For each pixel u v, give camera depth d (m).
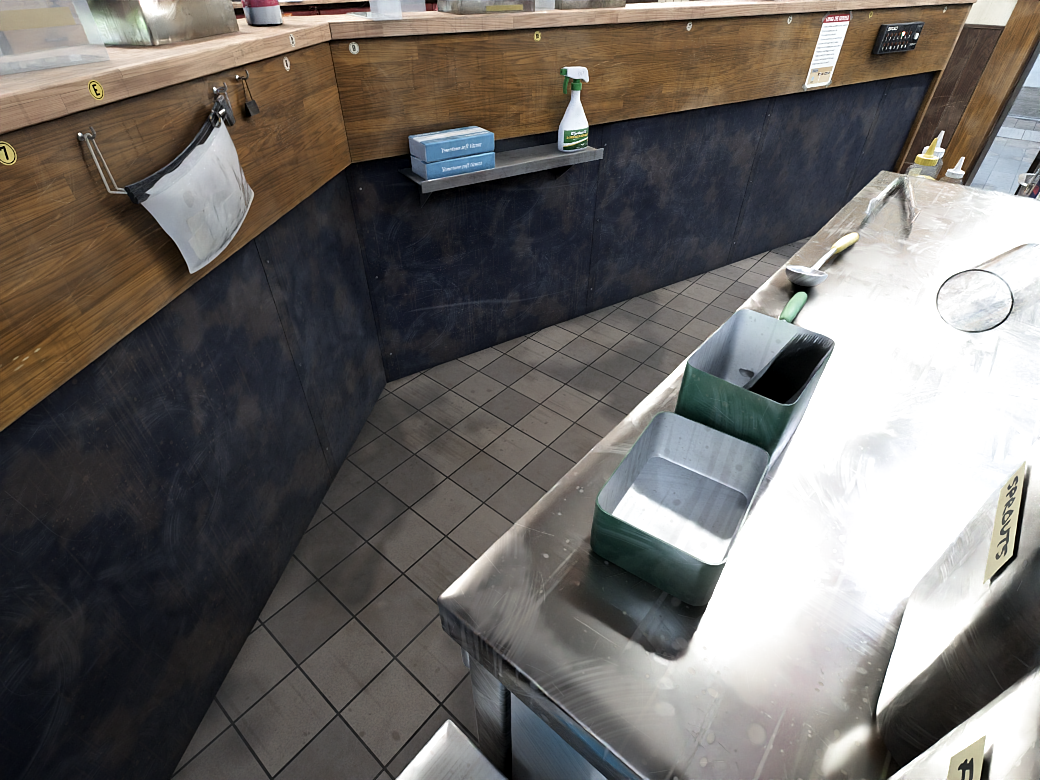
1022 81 3.310
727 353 0.497
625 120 1.921
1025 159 4.271
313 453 1.466
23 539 0.703
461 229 1.796
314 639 1.233
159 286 0.849
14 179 0.624
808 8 2.052
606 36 1.673
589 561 0.369
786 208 2.769
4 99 0.595
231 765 1.040
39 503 0.720
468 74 1.507
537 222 1.952
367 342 1.761
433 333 1.966
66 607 0.774
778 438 0.390
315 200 1.352
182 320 0.944
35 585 0.725
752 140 2.346
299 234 1.293
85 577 0.800
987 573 0.233
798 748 0.283
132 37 0.904
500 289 2.026
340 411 1.608
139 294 0.813
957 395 0.513
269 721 1.100
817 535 0.387
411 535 1.456
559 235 2.041
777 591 0.353
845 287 0.681
